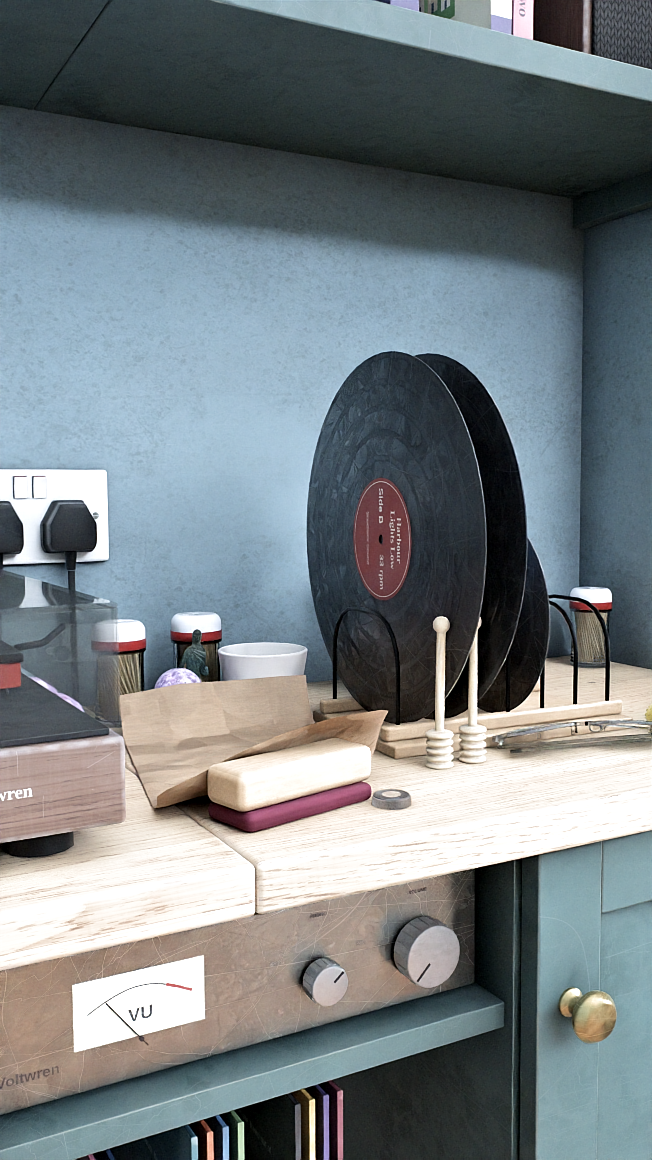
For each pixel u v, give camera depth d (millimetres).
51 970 588
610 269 1202
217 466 1040
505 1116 724
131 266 985
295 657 908
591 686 1069
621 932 734
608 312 1208
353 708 906
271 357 1059
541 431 1229
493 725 834
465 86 882
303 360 1076
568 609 1268
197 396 1025
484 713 897
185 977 627
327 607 948
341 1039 671
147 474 1006
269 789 624
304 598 1096
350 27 776
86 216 961
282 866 574
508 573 748
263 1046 663
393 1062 856
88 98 903
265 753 662
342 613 879
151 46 799
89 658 992
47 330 952
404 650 822
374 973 692
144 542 1010
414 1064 827
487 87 885
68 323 961
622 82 902
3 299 932
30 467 954
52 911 515
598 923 714
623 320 1188
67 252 956
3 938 504
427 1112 813
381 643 856
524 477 1222
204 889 553
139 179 982
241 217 1033
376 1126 886
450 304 1156
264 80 866
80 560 973
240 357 1043
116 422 988
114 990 607
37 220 941
